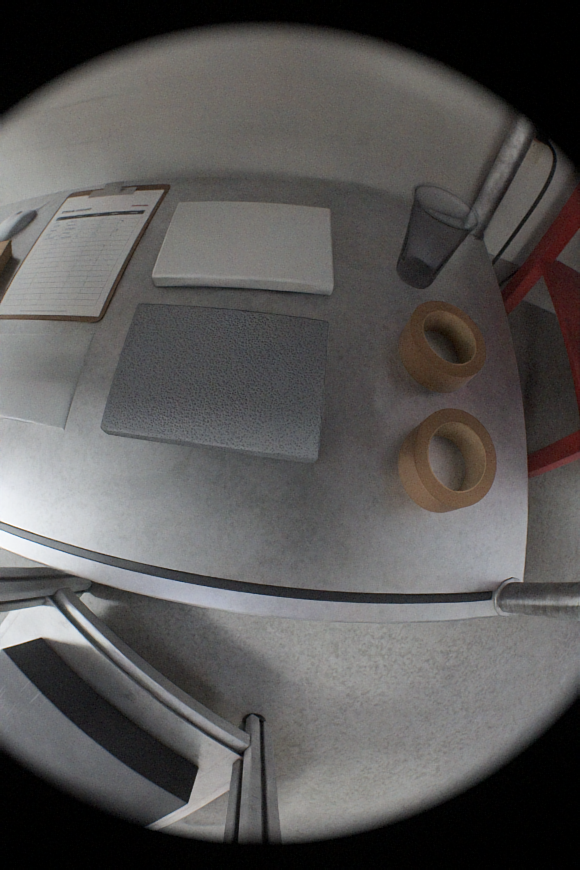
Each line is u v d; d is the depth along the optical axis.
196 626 0.536
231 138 0.518
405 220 0.539
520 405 0.440
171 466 0.409
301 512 0.397
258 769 0.302
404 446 0.405
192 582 0.372
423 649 0.521
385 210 0.545
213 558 0.381
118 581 0.370
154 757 0.303
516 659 0.499
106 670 0.378
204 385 0.411
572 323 0.477
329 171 0.571
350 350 0.455
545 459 0.523
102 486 0.401
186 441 0.395
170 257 0.469
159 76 0.369
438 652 0.517
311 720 0.484
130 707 0.362
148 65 0.340
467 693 0.485
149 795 0.240
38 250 0.512
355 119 0.441
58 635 0.388
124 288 0.483
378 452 0.417
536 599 0.286
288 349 0.426
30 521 0.385
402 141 0.462
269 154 0.550
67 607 0.411
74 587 0.470
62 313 0.467
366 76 0.344
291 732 0.476
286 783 0.435
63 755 0.248
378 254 0.509
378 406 0.434
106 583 0.369
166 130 0.496
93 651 0.385
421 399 0.438
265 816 0.206
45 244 0.515
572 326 0.475
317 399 0.408
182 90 0.405
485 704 0.472
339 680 0.508
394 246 0.516
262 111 0.452
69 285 0.482
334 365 0.449
